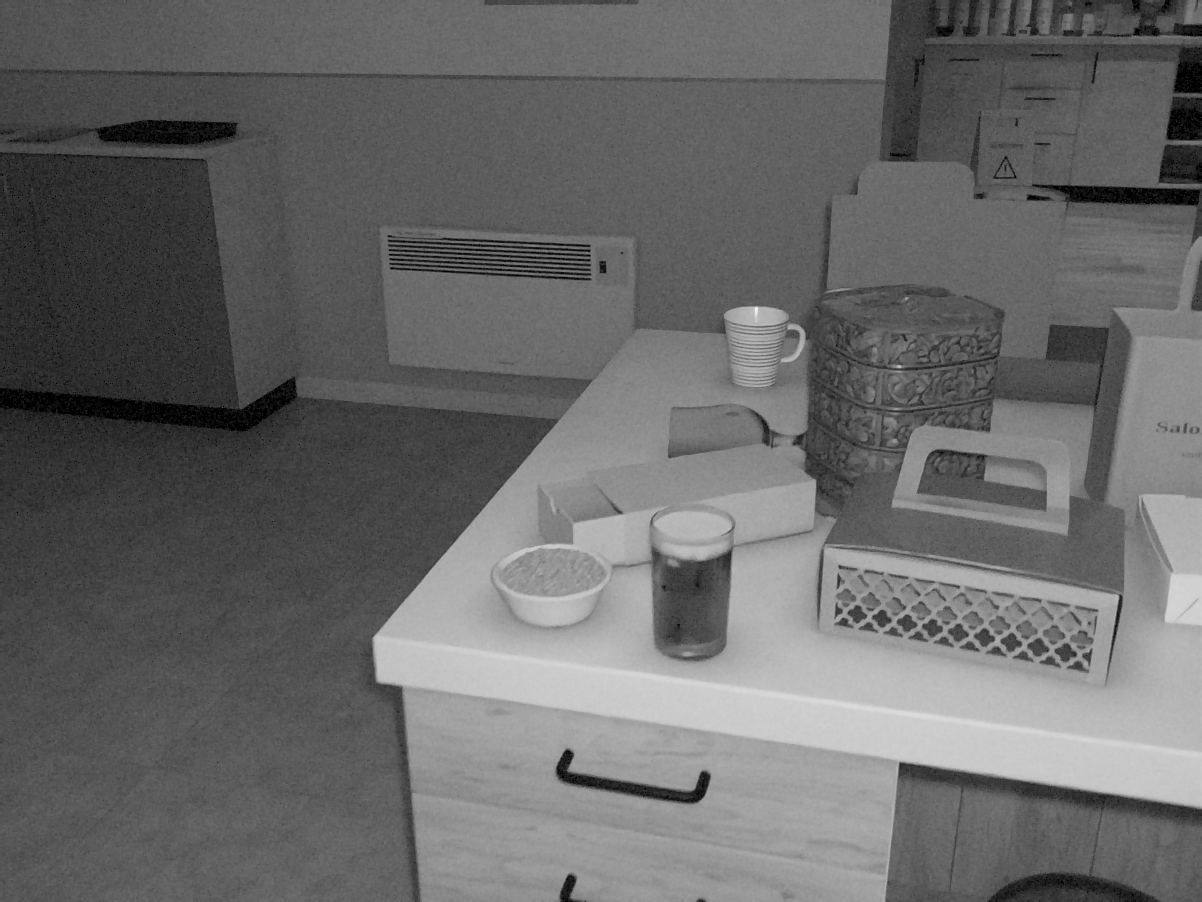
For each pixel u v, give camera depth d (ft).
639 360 6.057
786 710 3.273
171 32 11.847
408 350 12.129
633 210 11.245
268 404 12.393
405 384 12.600
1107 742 3.054
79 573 9.216
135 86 12.166
